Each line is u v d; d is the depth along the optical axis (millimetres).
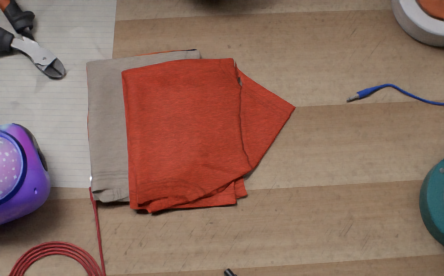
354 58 800
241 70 795
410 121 782
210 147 751
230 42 803
